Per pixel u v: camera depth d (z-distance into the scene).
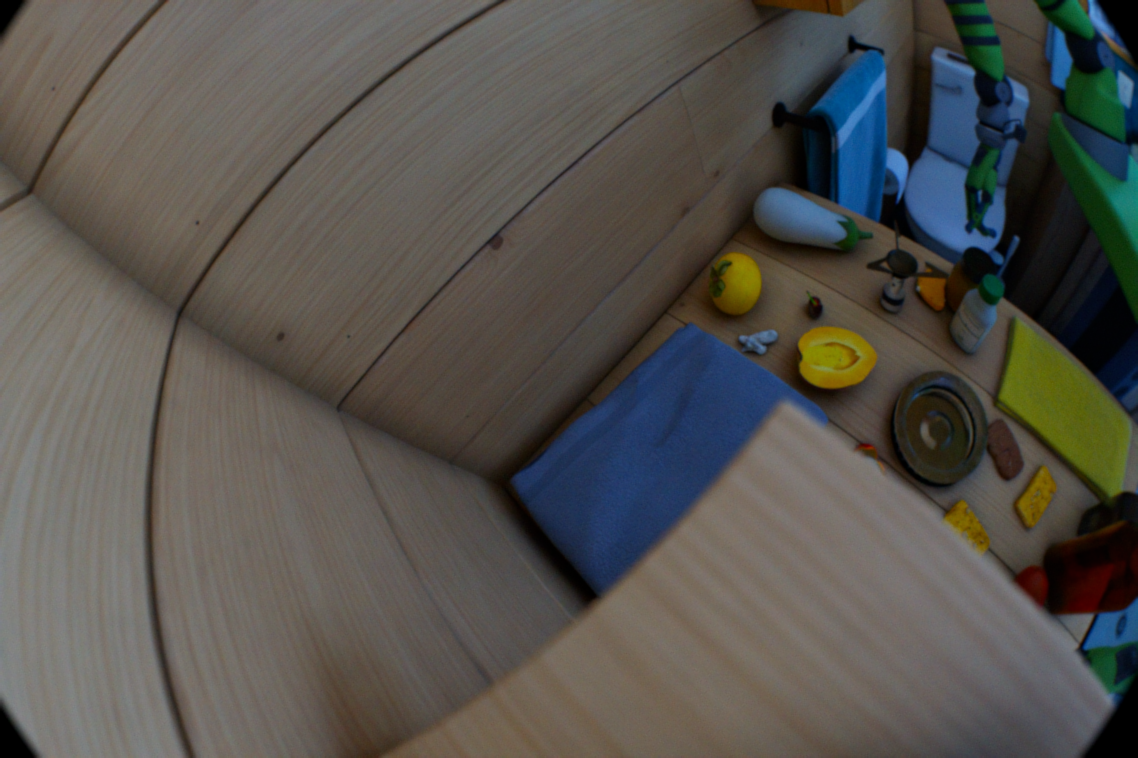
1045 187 0.590
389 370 0.353
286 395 0.272
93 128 0.097
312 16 0.158
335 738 0.087
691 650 0.066
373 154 0.245
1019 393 0.285
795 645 0.057
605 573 0.381
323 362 0.306
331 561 0.175
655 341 0.560
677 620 0.070
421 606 0.202
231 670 0.079
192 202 0.178
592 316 0.487
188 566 0.097
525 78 0.276
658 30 0.309
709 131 0.432
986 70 0.244
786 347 0.476
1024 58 0.375
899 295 0.402
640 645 0.070
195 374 0.184
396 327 0.335
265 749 0.063
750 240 0.567
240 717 0.066
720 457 0.381
